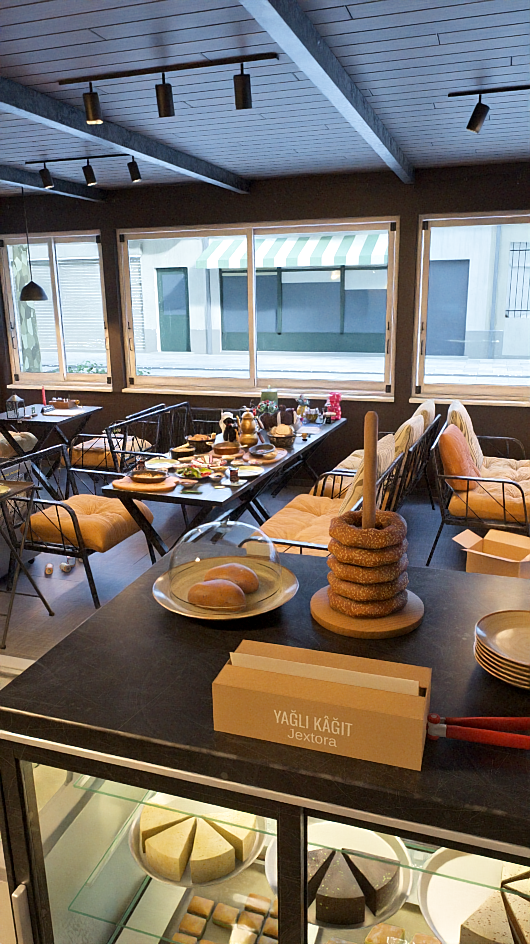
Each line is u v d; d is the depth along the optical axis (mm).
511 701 937
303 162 4976
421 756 807
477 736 842
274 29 2116
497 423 5646
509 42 2566
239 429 5195
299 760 827
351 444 6086
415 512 5563
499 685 975
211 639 1115
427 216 5466
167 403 6558
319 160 4906
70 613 3920
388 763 817
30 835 1004
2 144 4204
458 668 1019
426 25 2384
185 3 2168
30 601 4080
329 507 4244
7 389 7101
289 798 825
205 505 3588
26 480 4469
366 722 812
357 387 6047
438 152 4682
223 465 4140
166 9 2212
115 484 3775
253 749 848
